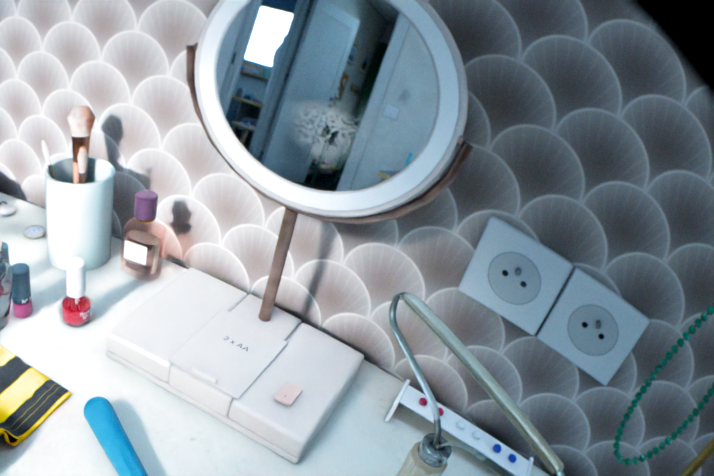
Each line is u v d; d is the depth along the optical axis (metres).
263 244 0.580
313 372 0.515
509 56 0.306
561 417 0.490
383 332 0.565
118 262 0.633
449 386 0.557
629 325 0.379
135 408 0.509
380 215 0.407
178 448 0.489
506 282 0.438
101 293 0.598
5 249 0.544
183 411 0.513
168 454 0.484
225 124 0.417
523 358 0.481
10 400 0.497
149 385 0.527
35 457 0.470
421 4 0.276
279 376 0.507
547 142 0.337
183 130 0.532
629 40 0.229
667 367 0.379
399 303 0.532
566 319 0.420
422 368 0.564
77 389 0.516
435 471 0.357
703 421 0.376
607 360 0.414
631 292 0.366
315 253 0.551
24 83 0.587
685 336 0.295
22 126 0.639
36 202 0.722
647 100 0.253
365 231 0.501
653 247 0.328
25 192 0.720
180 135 0.539
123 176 0.617
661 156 0.275
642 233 0.328
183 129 0.531
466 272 0.458
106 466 0.472
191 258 0.648
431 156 0.346
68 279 0.524
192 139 0.535
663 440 0.420
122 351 0.523
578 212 0.358
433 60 0.300
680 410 0.390
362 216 0.419
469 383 0.539
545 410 0.498
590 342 0.416
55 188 0.538
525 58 0.299
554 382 0.473
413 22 0.288
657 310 0.357
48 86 0.574
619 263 0.359
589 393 0.453
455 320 0.504
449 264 0.471
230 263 0.622
